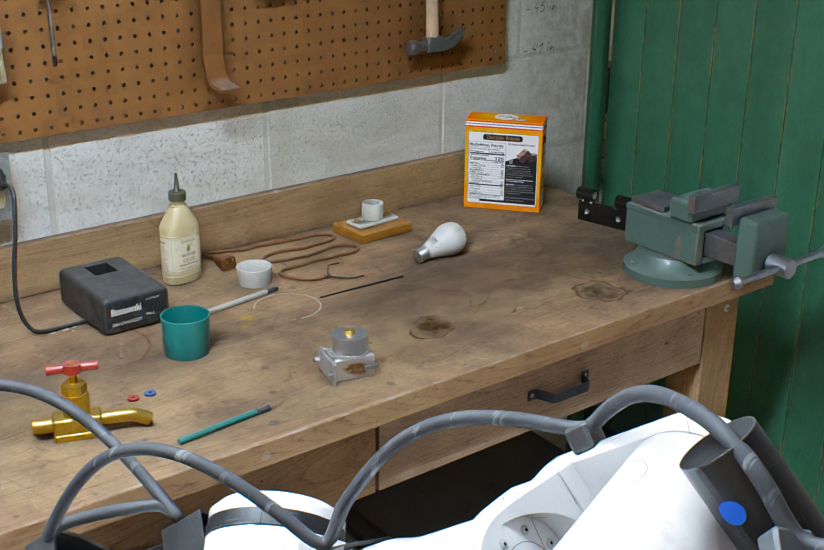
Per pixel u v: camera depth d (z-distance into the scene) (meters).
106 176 2.026
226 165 2.164
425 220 2.355
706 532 0.473
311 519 0.662
